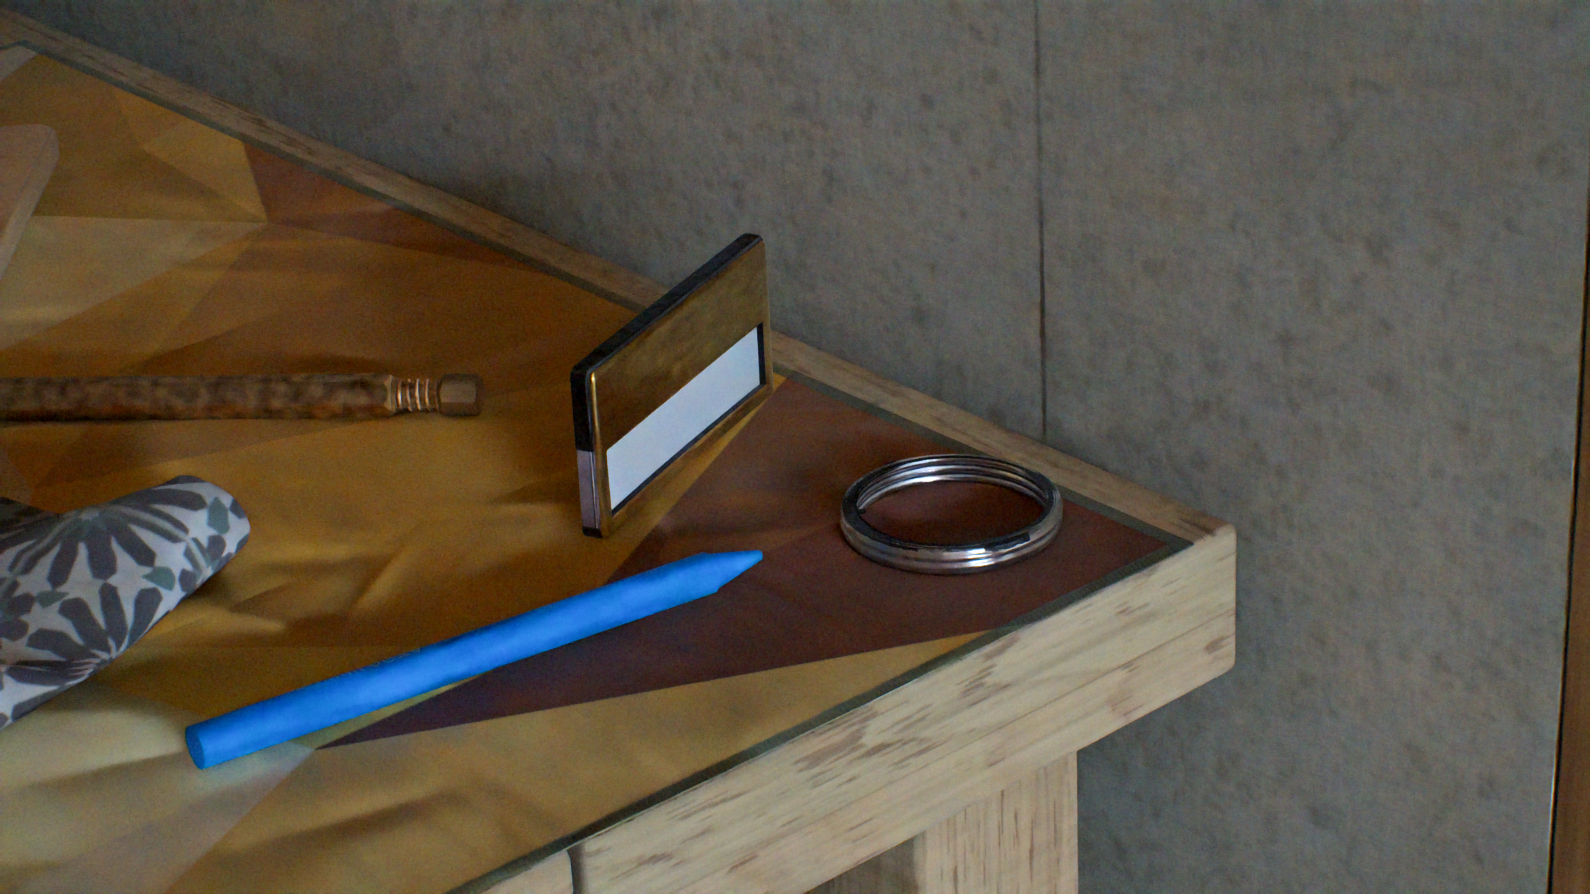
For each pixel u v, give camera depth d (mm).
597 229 834
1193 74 659
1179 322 685
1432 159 618
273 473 712
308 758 604
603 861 581
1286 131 645
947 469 691
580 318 779
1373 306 642
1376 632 668
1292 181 648
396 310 788
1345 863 696
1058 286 710
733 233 791
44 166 867
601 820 581
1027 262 715
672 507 689
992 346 732
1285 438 671
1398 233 631
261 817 587
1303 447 668
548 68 829
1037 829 708
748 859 605
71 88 946
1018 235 714
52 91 944
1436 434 639
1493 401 625
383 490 702
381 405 730
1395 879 686
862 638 635
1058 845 714
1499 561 637
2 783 600
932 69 719
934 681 625
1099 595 650
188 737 602
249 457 720
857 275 761
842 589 653
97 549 653
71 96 940
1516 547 632
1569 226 598
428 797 590
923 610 644
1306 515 674
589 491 671
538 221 853
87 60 970
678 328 688
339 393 731
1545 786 645
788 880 614
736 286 709
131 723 618
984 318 731
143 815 589
